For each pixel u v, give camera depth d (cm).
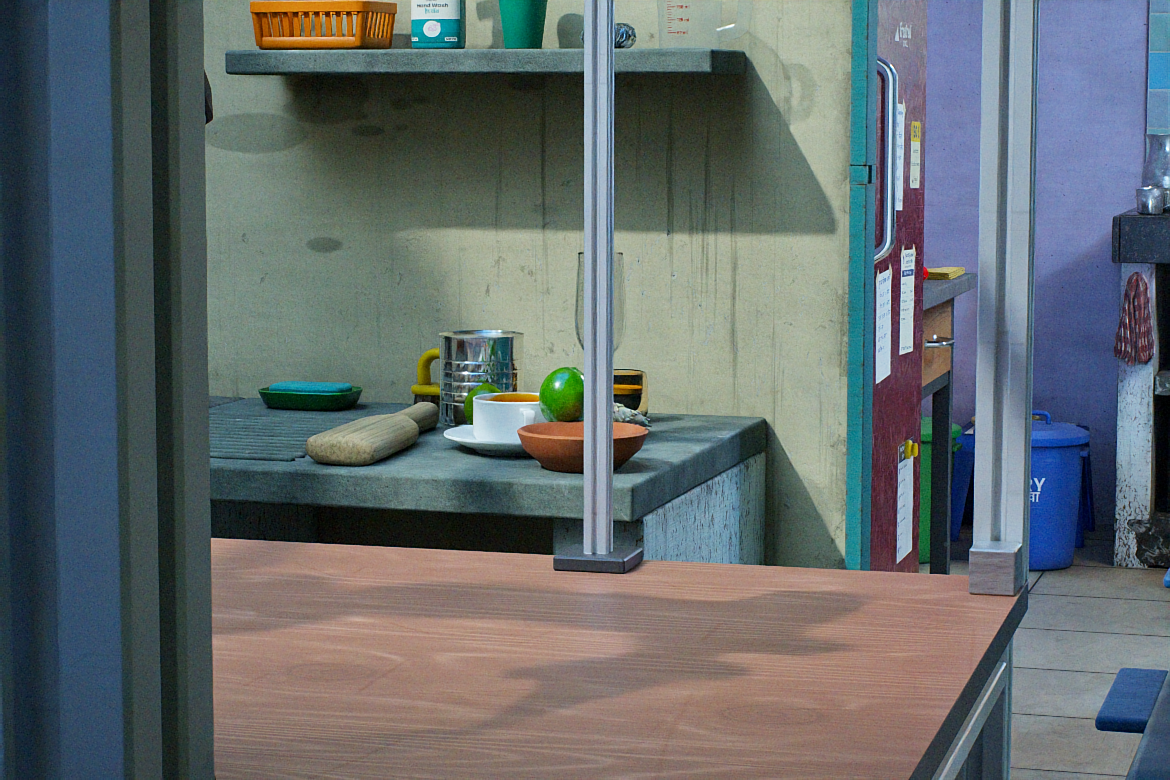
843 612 195.3
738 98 322.6
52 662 50.4
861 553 323.1
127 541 48.8
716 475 303.6
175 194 50.4
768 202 322.8
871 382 325.4
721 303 326.0
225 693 168.6
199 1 51.1
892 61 361.6
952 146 708.3
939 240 712.0
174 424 50.9
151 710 49.9
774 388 325.0
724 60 311.0
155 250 50.6
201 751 52.3
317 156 339.6
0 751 49.8
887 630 188.8
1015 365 203.5
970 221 708.9
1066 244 702.0
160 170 50.4
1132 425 638.6
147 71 48.9
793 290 323.0
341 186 339.1
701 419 322.8
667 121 325.6
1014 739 470.3
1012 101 202.2
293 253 342.0
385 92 336.0
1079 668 528.6
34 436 49.9
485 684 171.3
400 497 276.3
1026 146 201.4
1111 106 694.6
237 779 147.4
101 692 49.1
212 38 342.2
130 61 48.2
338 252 340.2
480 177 333.5
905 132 373.0
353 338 340.9
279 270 342.9
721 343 326.5
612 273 211.8
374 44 325.1
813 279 322.1
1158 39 688.2
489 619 192.5
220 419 318.2
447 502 274.8
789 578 209.0
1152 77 689.6
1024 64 200.8
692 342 327.6
